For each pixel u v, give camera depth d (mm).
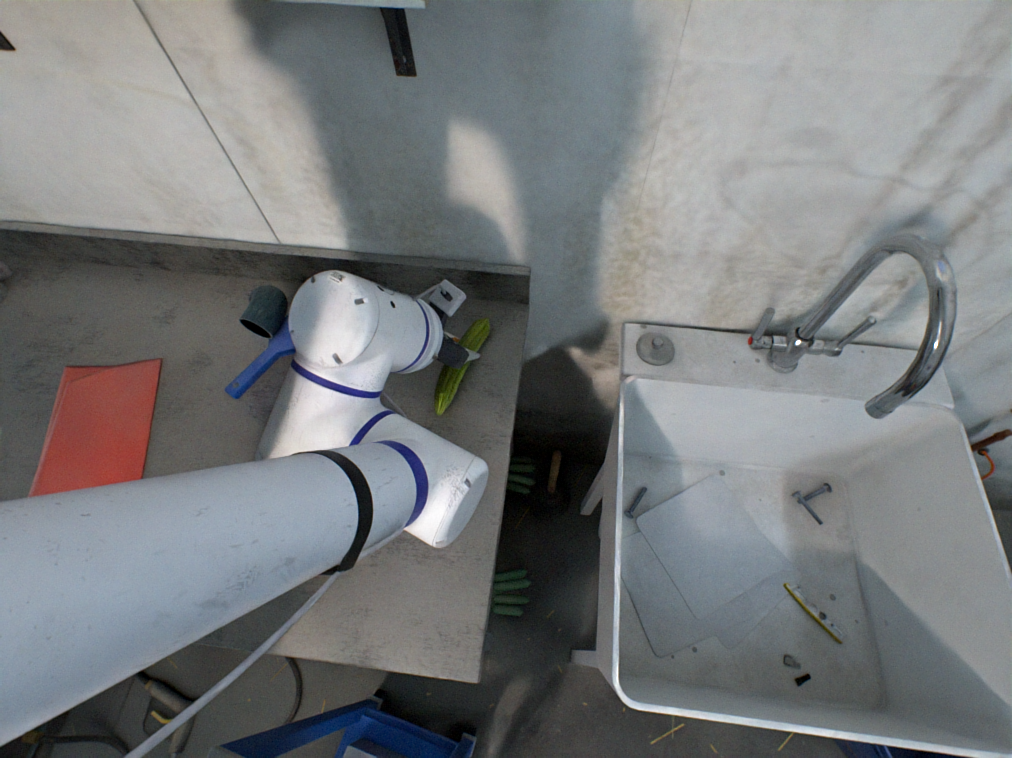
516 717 1356
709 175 657
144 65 617
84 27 584
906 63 514
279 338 822
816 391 859
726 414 942
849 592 992
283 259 871
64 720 1352
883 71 524
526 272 834
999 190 627
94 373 836
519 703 1371
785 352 842
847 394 856
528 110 608
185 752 1325
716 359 890
